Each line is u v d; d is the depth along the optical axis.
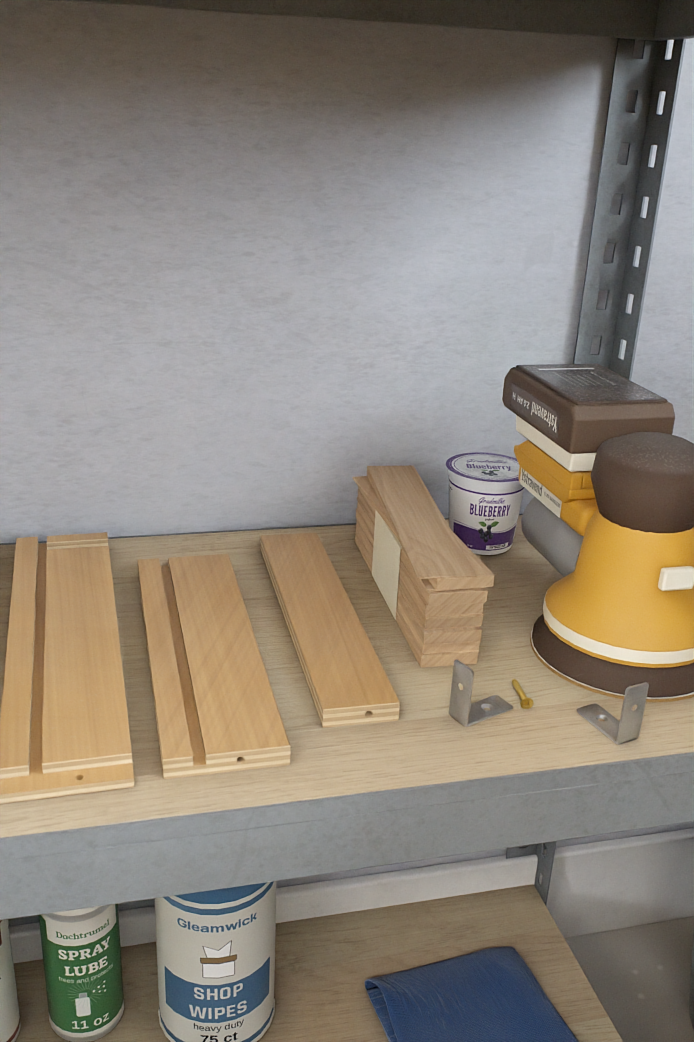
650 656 0.609
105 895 0.506
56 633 0.635
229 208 0.734
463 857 1.051
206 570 0.728
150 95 0.692
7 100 0.672
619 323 0.833
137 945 0.972
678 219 0.823
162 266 0.739
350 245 0.766
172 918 0.811
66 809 0.501
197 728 0.558
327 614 0.674
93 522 0.805
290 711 0.589
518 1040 0.885
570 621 0.633
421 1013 0.904
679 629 0.616
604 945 1.113
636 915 1.132
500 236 0.792
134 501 0.806
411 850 0.544
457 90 0.740
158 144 0.705
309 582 0.718
